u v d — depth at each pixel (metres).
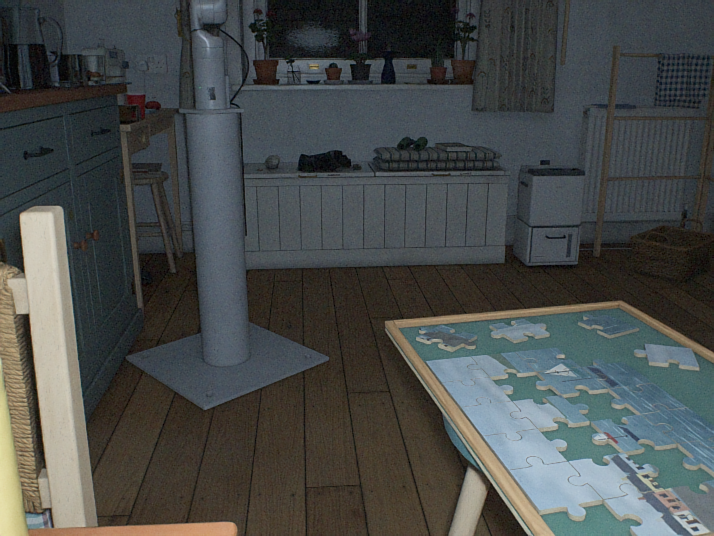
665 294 2.830
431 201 3.151
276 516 1.428
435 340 0.768
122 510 1.440
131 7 3.103
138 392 1.971
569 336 0.784
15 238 1.401
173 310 2.637
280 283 2.968
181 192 3.384
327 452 1.669
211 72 1.880
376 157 3.288
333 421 1.816
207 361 2.131
